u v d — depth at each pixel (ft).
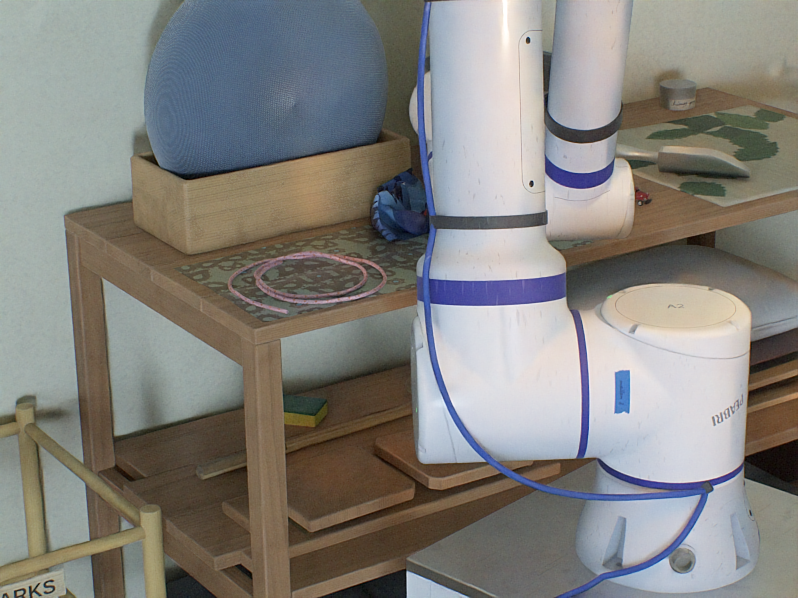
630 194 7.806
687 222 8.713
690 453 6.663
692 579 6.755
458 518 8.639
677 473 6.687
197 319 8.030
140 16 8.966
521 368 6.567
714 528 6.770
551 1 10.257
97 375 9.165
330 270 8.172
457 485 8.815
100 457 9.302
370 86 8.755
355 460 8.857
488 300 6.527
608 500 6.648
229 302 7.855
